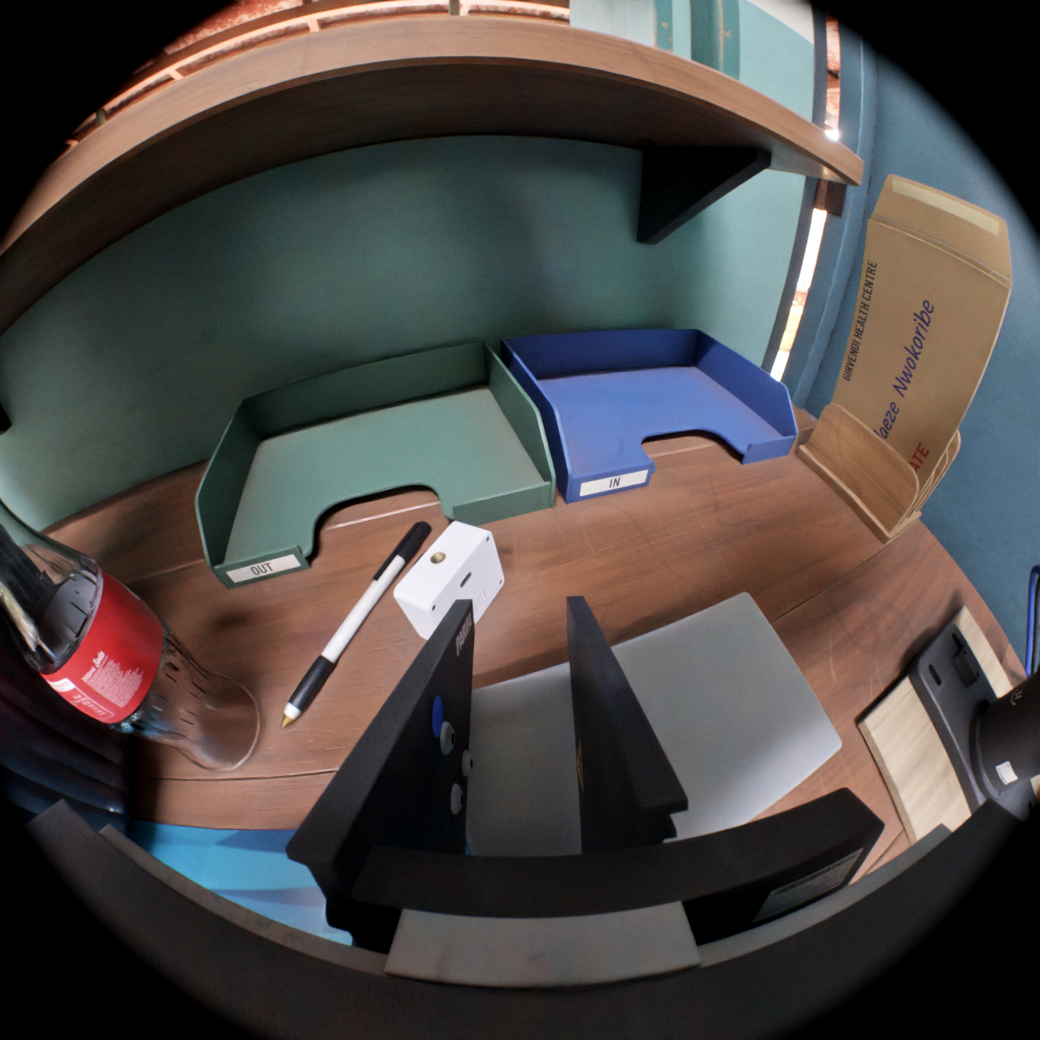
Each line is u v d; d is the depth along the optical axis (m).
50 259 0.073
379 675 0.169
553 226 0.283
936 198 0.075
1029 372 0.124
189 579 0.203
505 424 0.292
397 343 0.322
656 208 0.262
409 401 0.323
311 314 0.273
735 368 0.325
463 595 0.170
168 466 0.304
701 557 0.217
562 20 1.017
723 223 0.307
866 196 0.236
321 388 0.290
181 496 0.265
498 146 0.217
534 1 0.736
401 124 0.153
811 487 0.264
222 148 0.093
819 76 0.145
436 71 0.080
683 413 0.308
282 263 0.232
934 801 0.082
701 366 0.374
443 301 0.308
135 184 0.073
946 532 0.276
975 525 0.232
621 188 0.266
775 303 0.400
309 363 0.304
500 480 0.246
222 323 0.243
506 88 0.107
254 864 0.095
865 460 0.226
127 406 0.241
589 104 0.128
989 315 0.082
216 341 0.251
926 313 0.128
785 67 0.148
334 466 0.261
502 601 0.200
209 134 0.070
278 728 0.145
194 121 0.053
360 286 0.273
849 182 0.130
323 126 0.120
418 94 0.104
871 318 0.174
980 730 0.086
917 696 0.127
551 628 0.188
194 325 0.231
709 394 0.337
